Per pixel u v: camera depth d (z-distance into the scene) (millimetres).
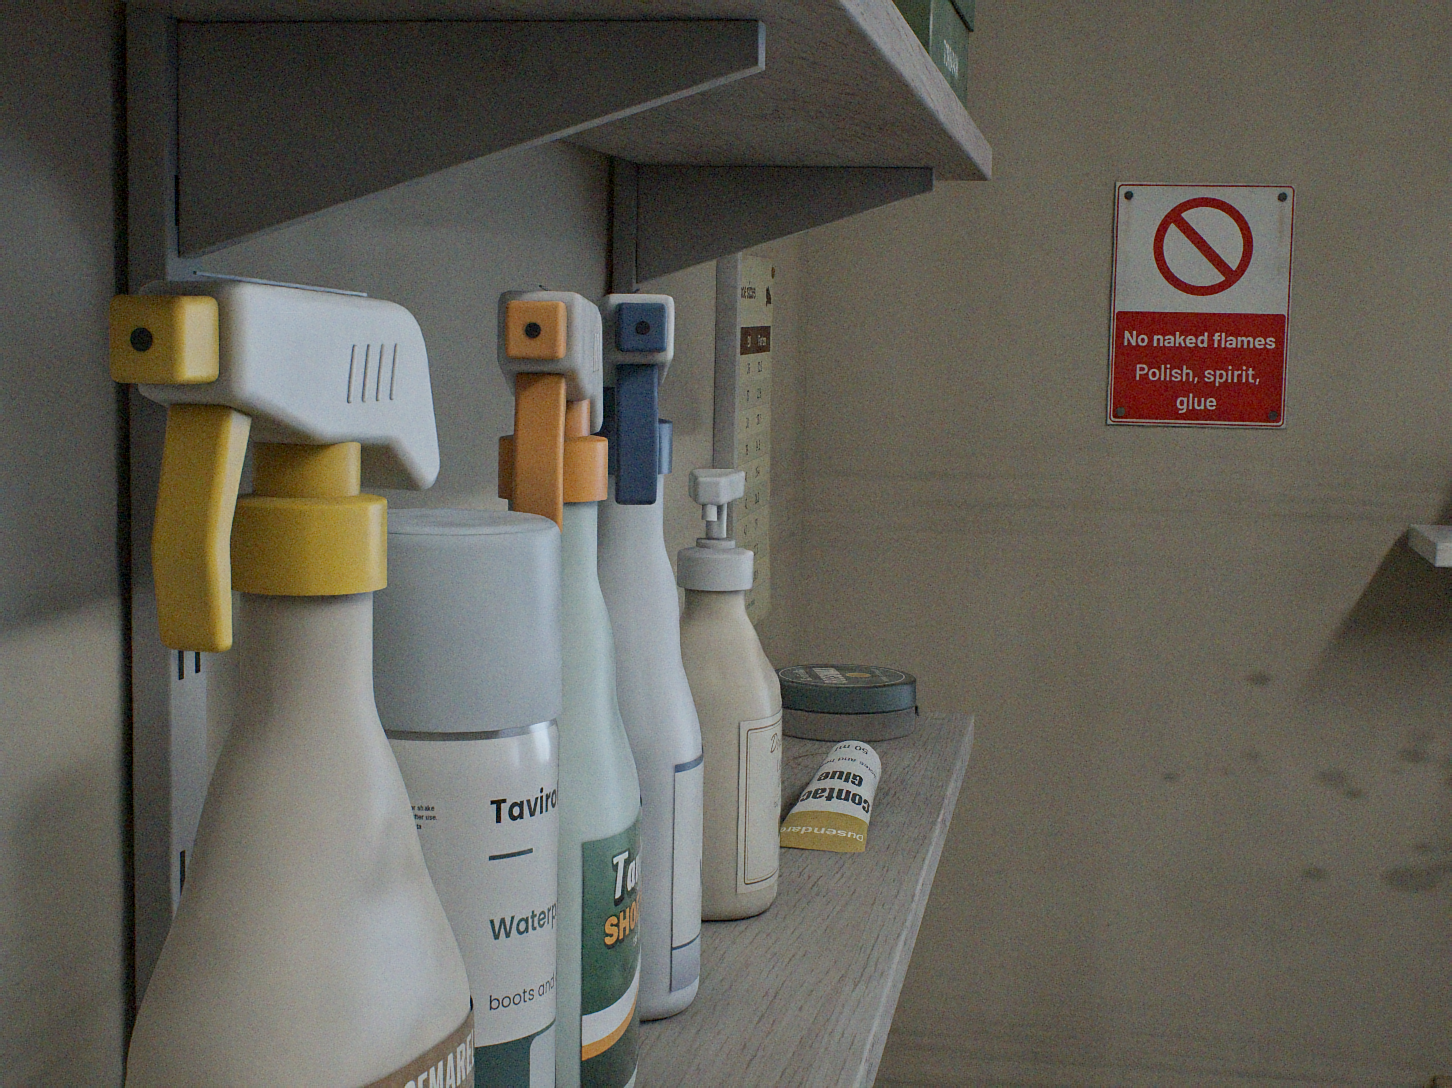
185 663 642
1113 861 2102
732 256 1592
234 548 451
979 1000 2137
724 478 875
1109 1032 2119
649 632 767
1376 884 2063
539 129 605
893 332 2085
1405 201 1996
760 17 588
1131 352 2047
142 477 627
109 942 636
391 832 462
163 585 421
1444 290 1998
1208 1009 2101
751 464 1780
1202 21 2009
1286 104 2004
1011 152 2049
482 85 606
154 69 614
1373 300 2009
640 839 686
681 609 1509
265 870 442
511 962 555
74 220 598
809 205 1223
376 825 457
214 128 620
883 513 2104
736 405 1606
